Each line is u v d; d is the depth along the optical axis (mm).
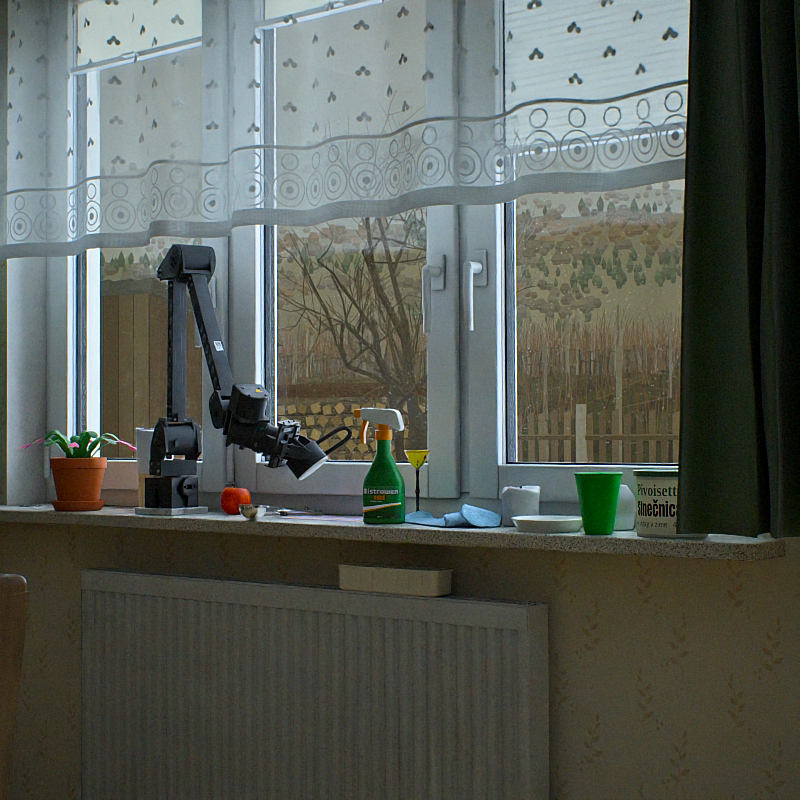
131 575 3171
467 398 2891
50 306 3665
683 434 2213
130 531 3321
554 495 2737
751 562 2387
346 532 2755
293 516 3053
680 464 2200
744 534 2152
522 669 2542
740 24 2179
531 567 2650
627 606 2527
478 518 2660
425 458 2859
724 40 2226
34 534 3534
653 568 2497
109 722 3207
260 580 3008
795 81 2202
